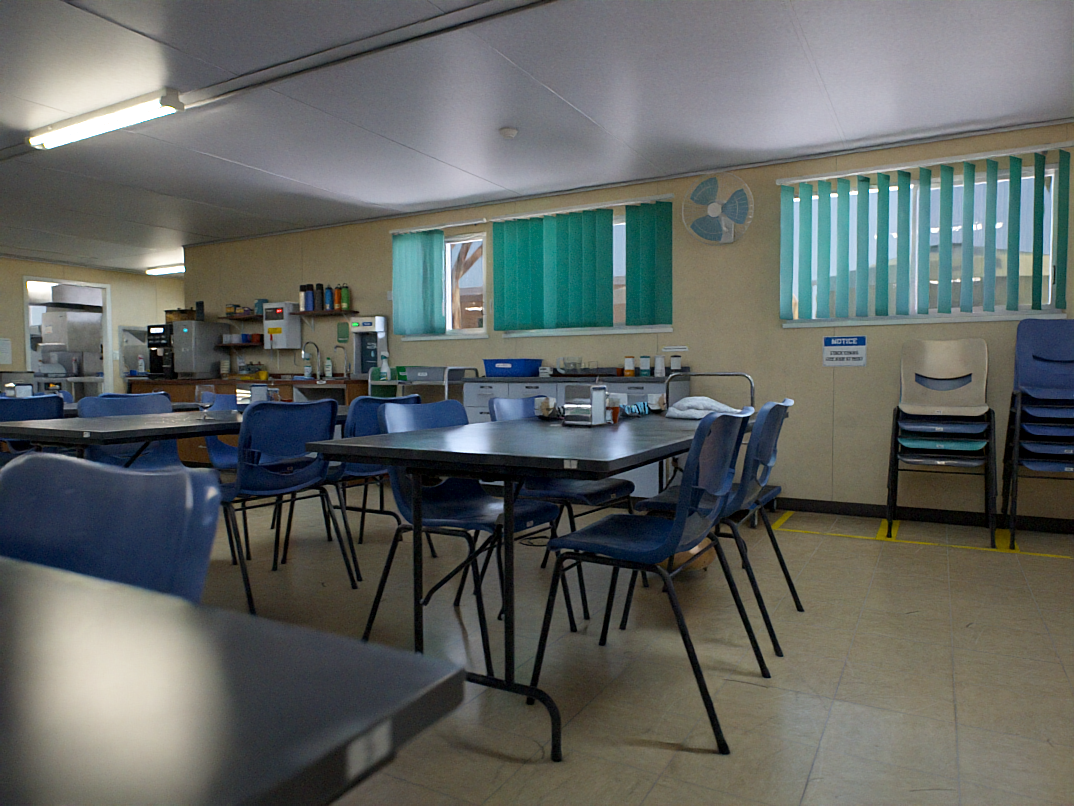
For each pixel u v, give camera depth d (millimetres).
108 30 2921
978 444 3799
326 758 353
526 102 3720
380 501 4030
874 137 4302
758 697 2045
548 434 2186
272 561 3564
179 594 678
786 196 4656
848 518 4540
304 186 5357
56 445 2672
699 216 5034
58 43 3033
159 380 7030
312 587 3125
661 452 1815
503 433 2231
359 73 3351
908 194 4357
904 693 2065
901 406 3941
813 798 1559
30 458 914
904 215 4349
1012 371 4178
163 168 4873
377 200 5799
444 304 6090
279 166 4840
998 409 4219
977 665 2260
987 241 4118
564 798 1563
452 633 2562
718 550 2212
